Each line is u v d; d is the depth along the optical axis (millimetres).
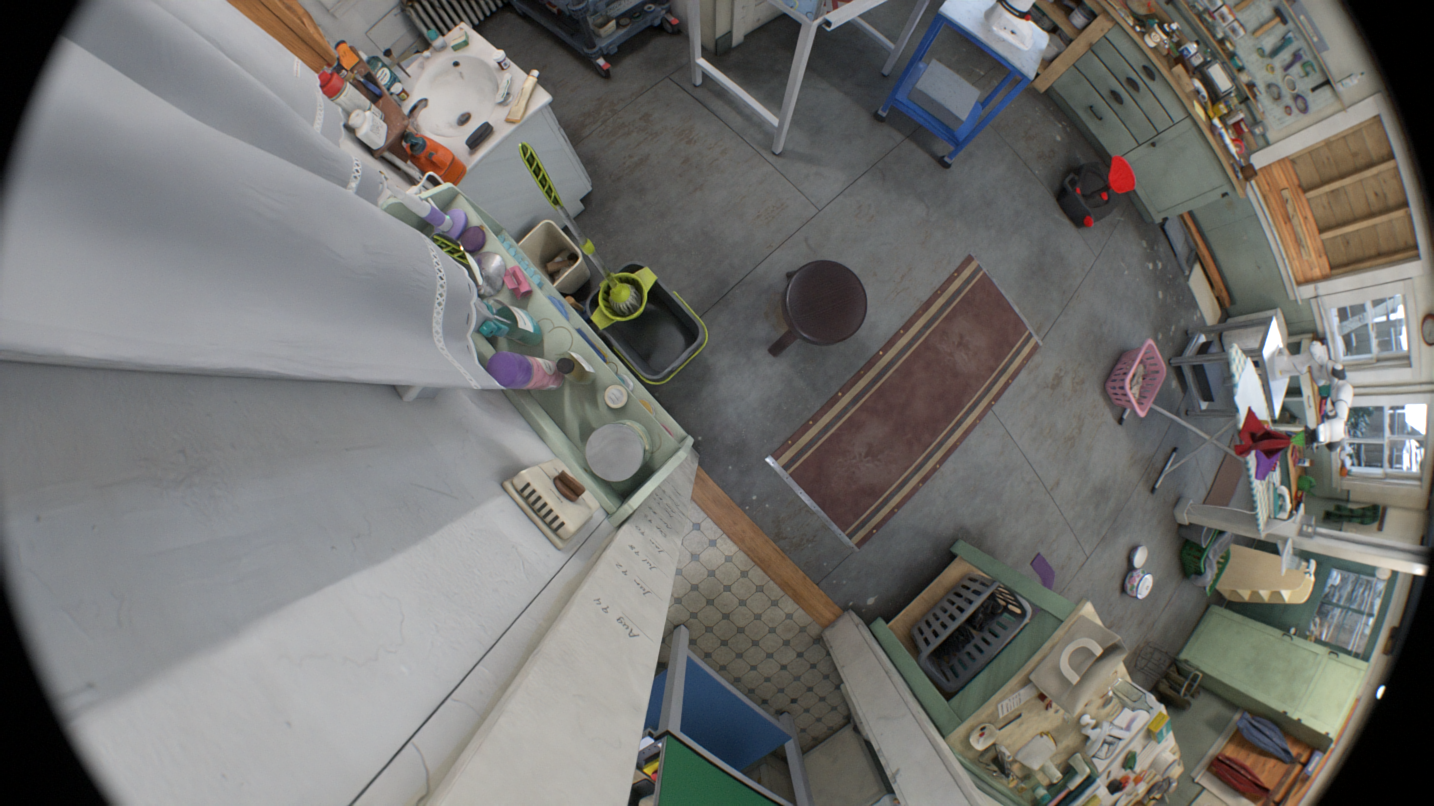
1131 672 1866
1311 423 1161
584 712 246
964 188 1969
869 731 1146
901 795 823
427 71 1196
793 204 1962
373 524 245
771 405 1931
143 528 78
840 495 1914
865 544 1910
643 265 1678
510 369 558
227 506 139
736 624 1896
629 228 1957
